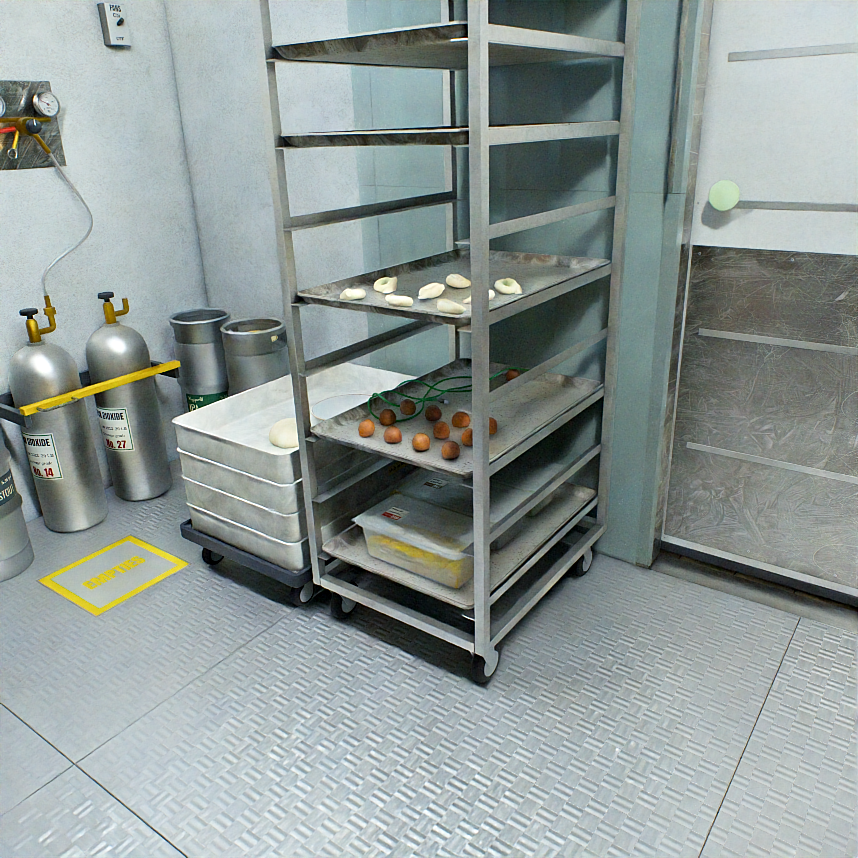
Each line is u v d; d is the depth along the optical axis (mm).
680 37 1611
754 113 1720
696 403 2026
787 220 1752
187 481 2119
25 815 1448
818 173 1684
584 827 1382
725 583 2080
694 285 1926
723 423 2000
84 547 2377
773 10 1634
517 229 1436
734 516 2067
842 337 1762
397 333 1965
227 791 1484
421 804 1441
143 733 1634
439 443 1703
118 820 1430
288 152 2459
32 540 2429
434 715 1655
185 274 2861
